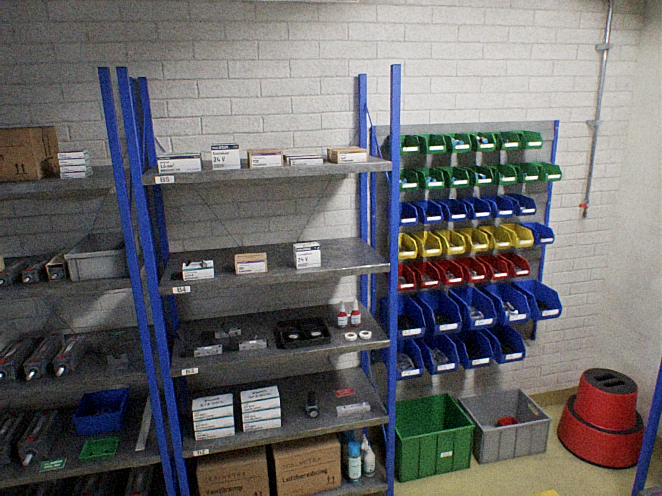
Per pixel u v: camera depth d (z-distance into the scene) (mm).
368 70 2036
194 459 2335
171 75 1864
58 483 2001
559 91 2273
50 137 1650
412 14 2011
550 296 2410
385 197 2214
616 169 2478
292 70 1964
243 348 1867
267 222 2123
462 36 2088
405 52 2050
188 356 1817
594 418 2364
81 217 1935
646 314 2410
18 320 1991
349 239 2180
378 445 2560
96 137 1864
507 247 2258
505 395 2658
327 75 2002
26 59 1733
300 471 2040
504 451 2403
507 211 2193
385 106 2098
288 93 1987
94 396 2102
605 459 2323
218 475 1953
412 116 2139
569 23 2187
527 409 2598
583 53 2246
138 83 1844
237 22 1864
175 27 1819
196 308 2160
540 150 2333
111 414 1945
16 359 1705
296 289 2248
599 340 2751
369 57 2021
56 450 1862
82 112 1827
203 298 2154
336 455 2070
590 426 2356
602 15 2213
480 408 2649
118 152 1488
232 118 1963
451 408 2519
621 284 2555
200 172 1564
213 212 2047
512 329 2451
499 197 2306
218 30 1857
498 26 2113
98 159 1888
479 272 2322
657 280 2328
